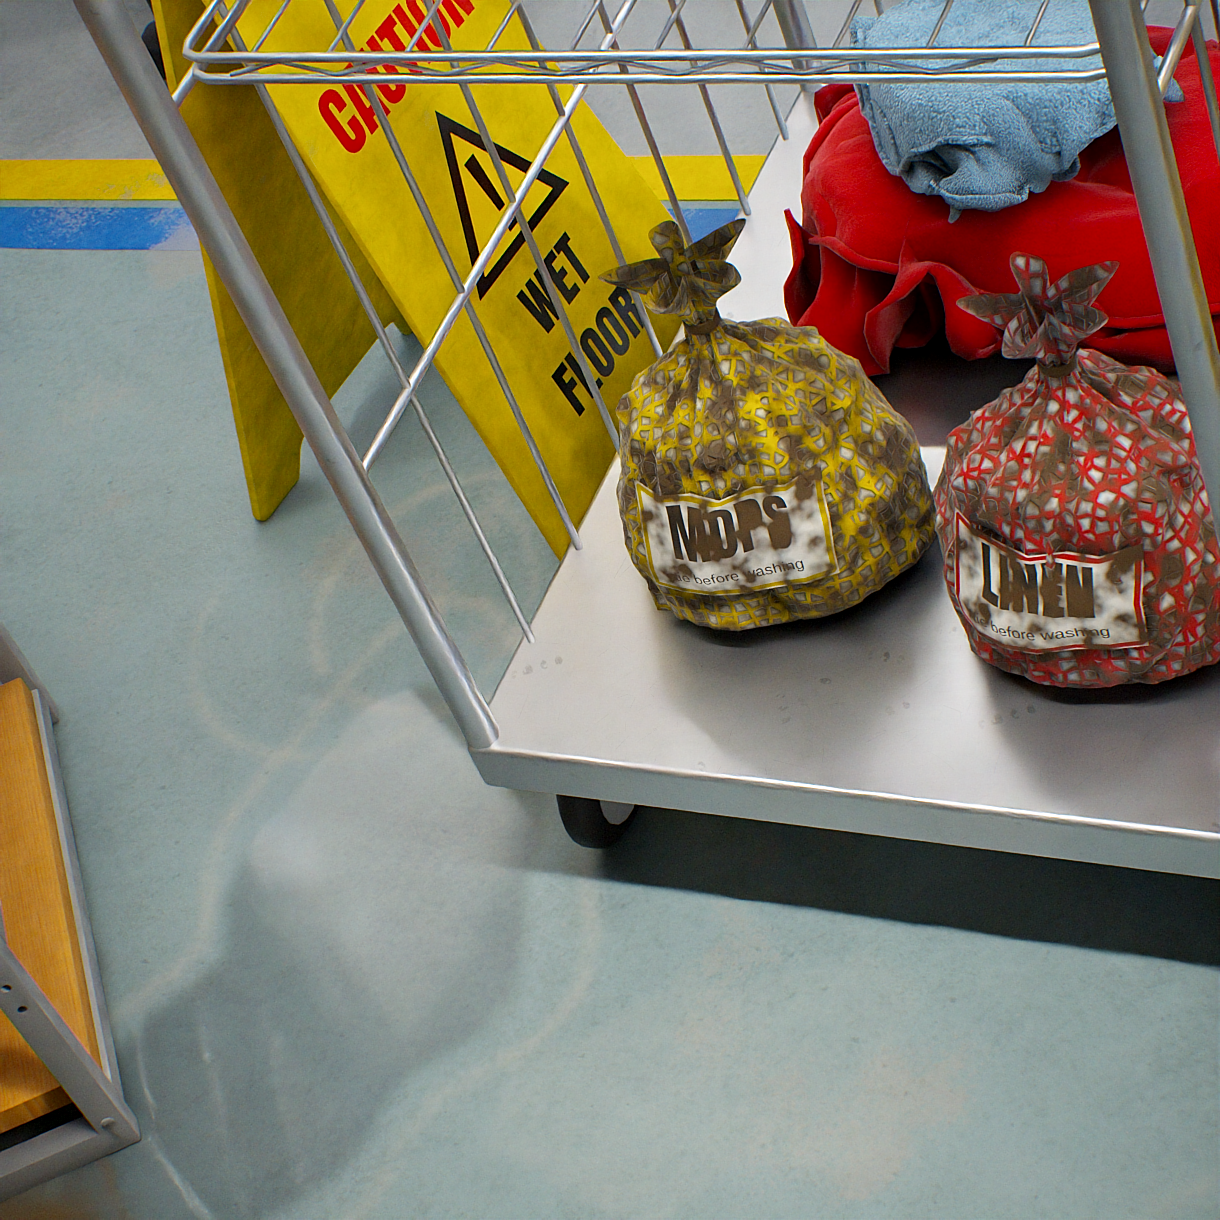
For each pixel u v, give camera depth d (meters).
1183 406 1.851
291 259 2.433
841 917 2.083
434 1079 2.099
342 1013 2.167
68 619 2.561
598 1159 2.010
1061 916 2.025
